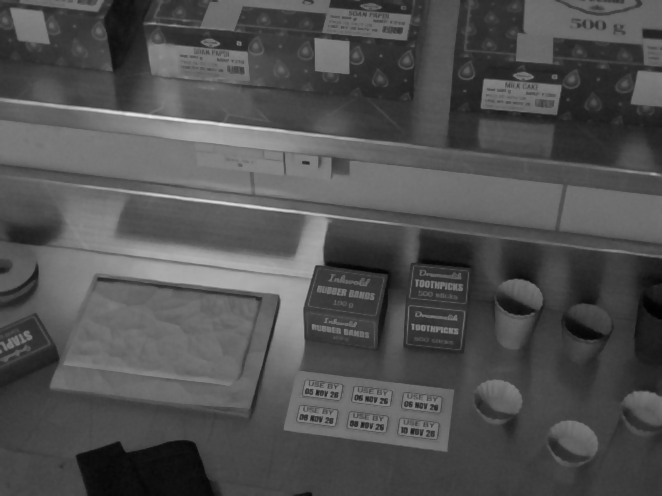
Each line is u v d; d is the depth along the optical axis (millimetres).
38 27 834
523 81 792
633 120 804
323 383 1140
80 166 1190
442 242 1156
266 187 1164
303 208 1164
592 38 797
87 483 1052
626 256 1125
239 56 822
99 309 1198
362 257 1193
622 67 775
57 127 1155
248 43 812
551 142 797
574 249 1130
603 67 776
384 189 1137
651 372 1147
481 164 798
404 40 797
